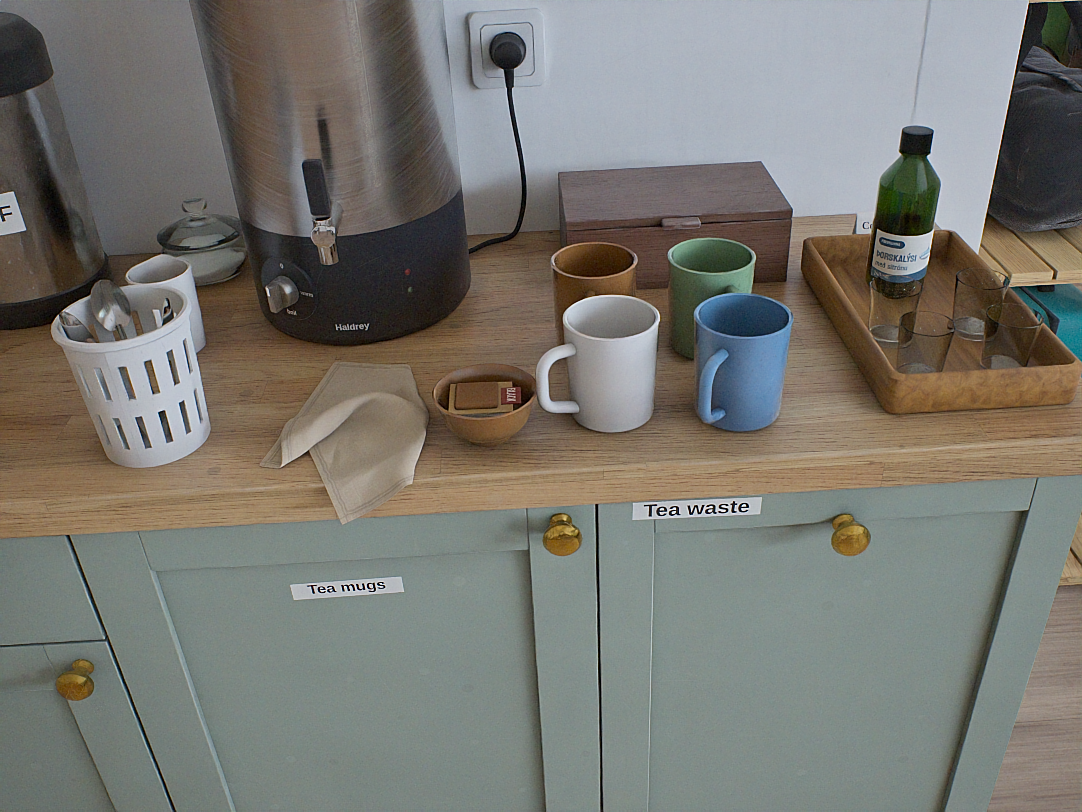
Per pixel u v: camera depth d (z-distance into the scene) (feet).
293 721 3.362
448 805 3.635
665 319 3.432
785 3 3.685
